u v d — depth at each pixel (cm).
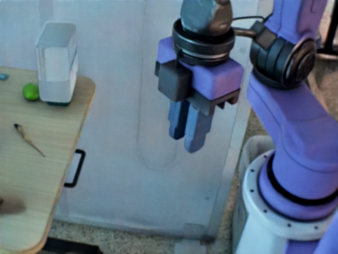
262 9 110.6
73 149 90.6
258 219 57.1
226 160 141.2
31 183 81.7
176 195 153.5
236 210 165.4
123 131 139.2
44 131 93.6
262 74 62.2
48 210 76.9
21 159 86.5
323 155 52.1
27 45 124.8
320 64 277.7
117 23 118.0
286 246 55.1
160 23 116.7
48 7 117.0
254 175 61.9
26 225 73.6
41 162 86.3
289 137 54.6
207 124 54.3
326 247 31.3
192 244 164.7
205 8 45.2
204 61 47.3
